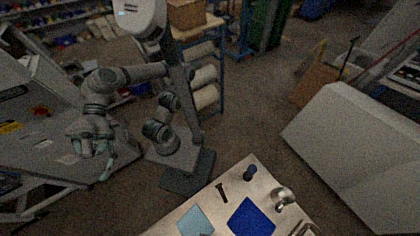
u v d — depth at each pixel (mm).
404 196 977
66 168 1226
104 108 448
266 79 2559
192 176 1339
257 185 725
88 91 421
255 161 799
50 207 1525
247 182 737
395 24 2391
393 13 2355
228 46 3354
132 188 1589
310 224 562
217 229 629
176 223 630
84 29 4114
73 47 3842
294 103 2159
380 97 1681
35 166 1058
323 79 1750
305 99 2004
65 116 941
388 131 970
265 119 2037
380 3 4067
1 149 865
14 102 755
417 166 898
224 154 1759
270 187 716
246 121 2037
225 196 687
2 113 757
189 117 645
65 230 1394
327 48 3040
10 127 817
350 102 1107
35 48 2323
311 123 1403
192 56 1331
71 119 976
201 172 1356
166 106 715
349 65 2221
